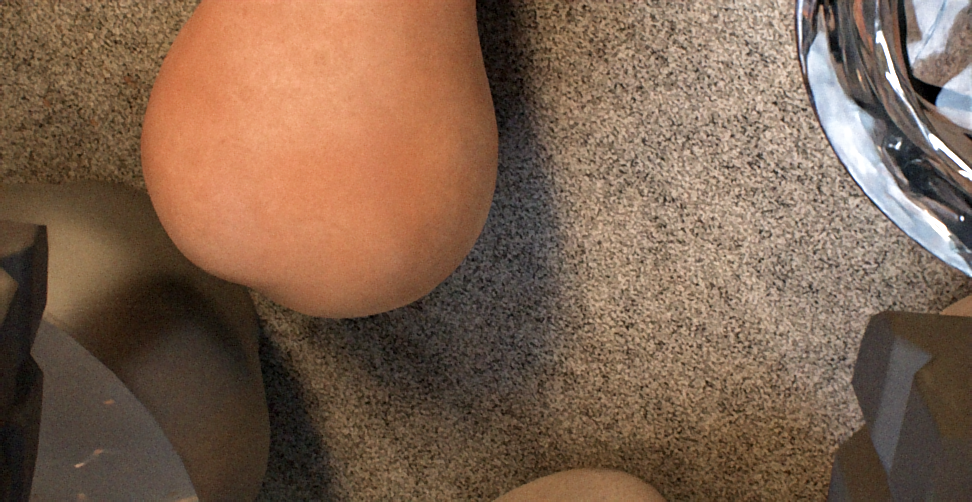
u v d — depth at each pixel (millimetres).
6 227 115
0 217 457
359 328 491
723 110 410
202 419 455
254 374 472
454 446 502
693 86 410
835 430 448
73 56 477
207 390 457
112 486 448
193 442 453
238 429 465
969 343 116
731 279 435
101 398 439
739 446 462
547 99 427
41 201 461
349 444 517
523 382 479
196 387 454
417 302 478
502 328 471
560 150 434
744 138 412
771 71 400
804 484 461
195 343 456
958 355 115
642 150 425
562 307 460
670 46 407
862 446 125
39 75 486
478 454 500
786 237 422
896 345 117
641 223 436
